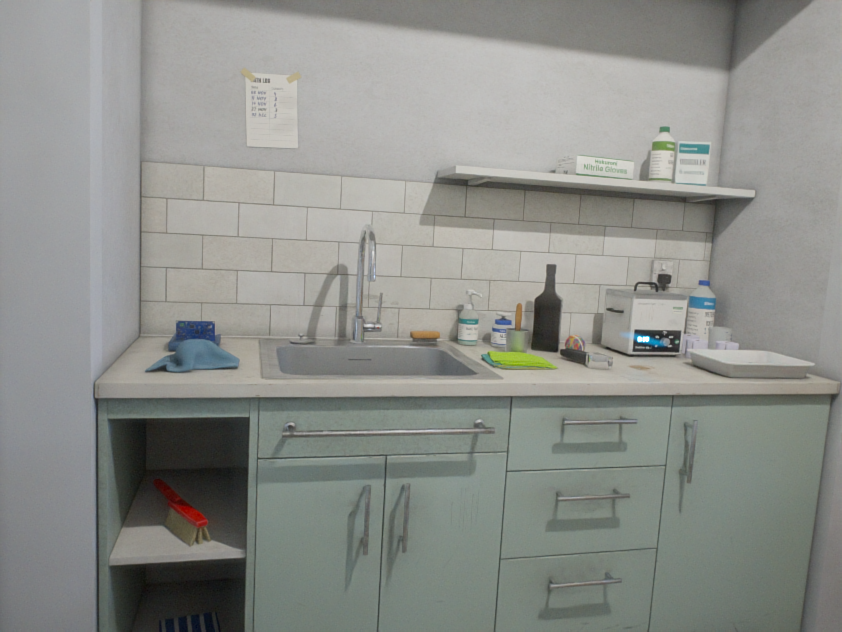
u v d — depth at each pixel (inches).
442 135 84.29
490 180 84.80
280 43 78.24
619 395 68.39
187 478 77.75
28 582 55.29
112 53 59.55
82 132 51.94
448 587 66.53
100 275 57.10
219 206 78.67
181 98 76.44
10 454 53.69
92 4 51.76
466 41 83.48
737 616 75.85
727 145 92.86
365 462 62.75
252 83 78.04
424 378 63.57
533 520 67.87
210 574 83.25
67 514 55.34
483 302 88.18
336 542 63.08
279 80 78.72
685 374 73.51
